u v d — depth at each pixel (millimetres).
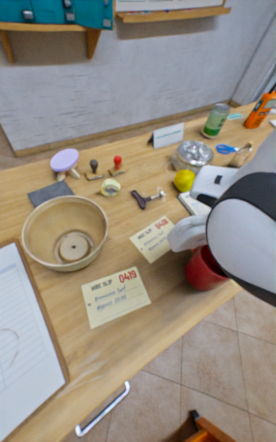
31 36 1415
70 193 544
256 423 1019
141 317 393
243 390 1077
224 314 1274
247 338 1212
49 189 546
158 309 404
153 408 1001
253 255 133
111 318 386
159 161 688
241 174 256
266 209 127
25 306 384
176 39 1934
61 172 576
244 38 2353
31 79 1573
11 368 333
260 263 130
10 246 452
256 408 1047
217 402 1039
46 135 1946
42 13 1187
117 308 398
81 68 1687
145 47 1834
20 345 350
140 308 402
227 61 2456
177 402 1022
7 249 447
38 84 1617
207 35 2078
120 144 726
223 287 444
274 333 1245
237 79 2777
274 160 206
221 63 2428
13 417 305
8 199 533
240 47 2412
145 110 2333
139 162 675
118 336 371
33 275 422
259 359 1160
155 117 2493
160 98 2320
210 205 288
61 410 314
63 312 386
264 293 135
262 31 2424
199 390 1055
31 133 1862
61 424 307
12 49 1414
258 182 142
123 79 1932
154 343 370
